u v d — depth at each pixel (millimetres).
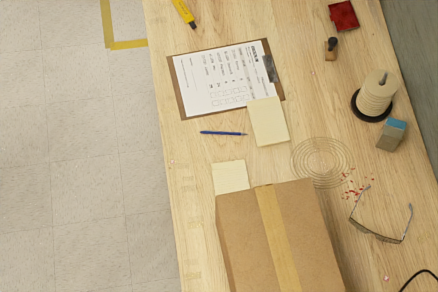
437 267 1596
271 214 1439
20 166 2685
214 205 1659
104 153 2713
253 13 1916
